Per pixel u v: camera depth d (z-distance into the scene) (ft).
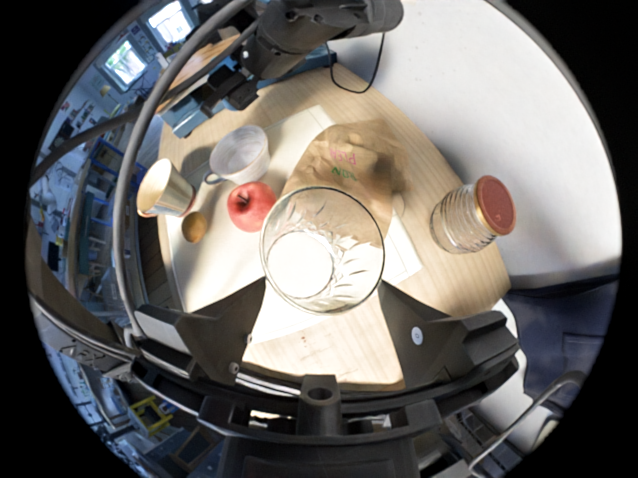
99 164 2.017
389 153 0.829
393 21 0.218
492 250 0.740
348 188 0.867
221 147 0.859
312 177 0.819
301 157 0.873
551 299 0.349
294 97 1.069
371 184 0.747
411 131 0.925
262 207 0.716
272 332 0.772
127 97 6.111
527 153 0.380
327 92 1.053
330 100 1.029
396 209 0.838
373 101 1.000
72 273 0.976
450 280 0.743
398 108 0.973
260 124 1.037
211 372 0.184
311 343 0.752
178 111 0.945
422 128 0.987
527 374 0.453
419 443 0.255
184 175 1.028
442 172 0.855
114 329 0.369
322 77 1.106
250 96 0.463
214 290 0.837
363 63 1.005
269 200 0.743
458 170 0.897
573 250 0.236
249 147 0.965
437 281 0.751
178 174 0.775
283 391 0.657
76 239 1.215
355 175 0.800
